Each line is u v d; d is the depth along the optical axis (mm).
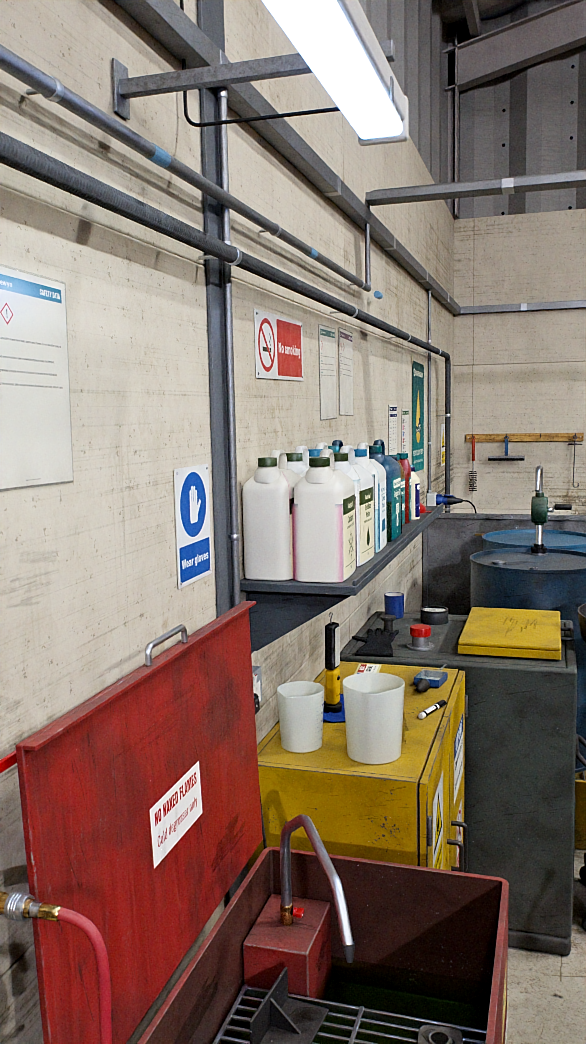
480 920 1743
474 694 2848
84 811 1183
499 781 2860
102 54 1397
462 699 2712
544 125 6047
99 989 1007
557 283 6105
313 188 2622
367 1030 1563
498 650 2892
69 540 1322
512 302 6210
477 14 5758
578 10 5756
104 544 1426
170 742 1449
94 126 1377
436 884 1761
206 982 1527
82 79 1340
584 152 6029
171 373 1665
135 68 1507
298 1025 1570
